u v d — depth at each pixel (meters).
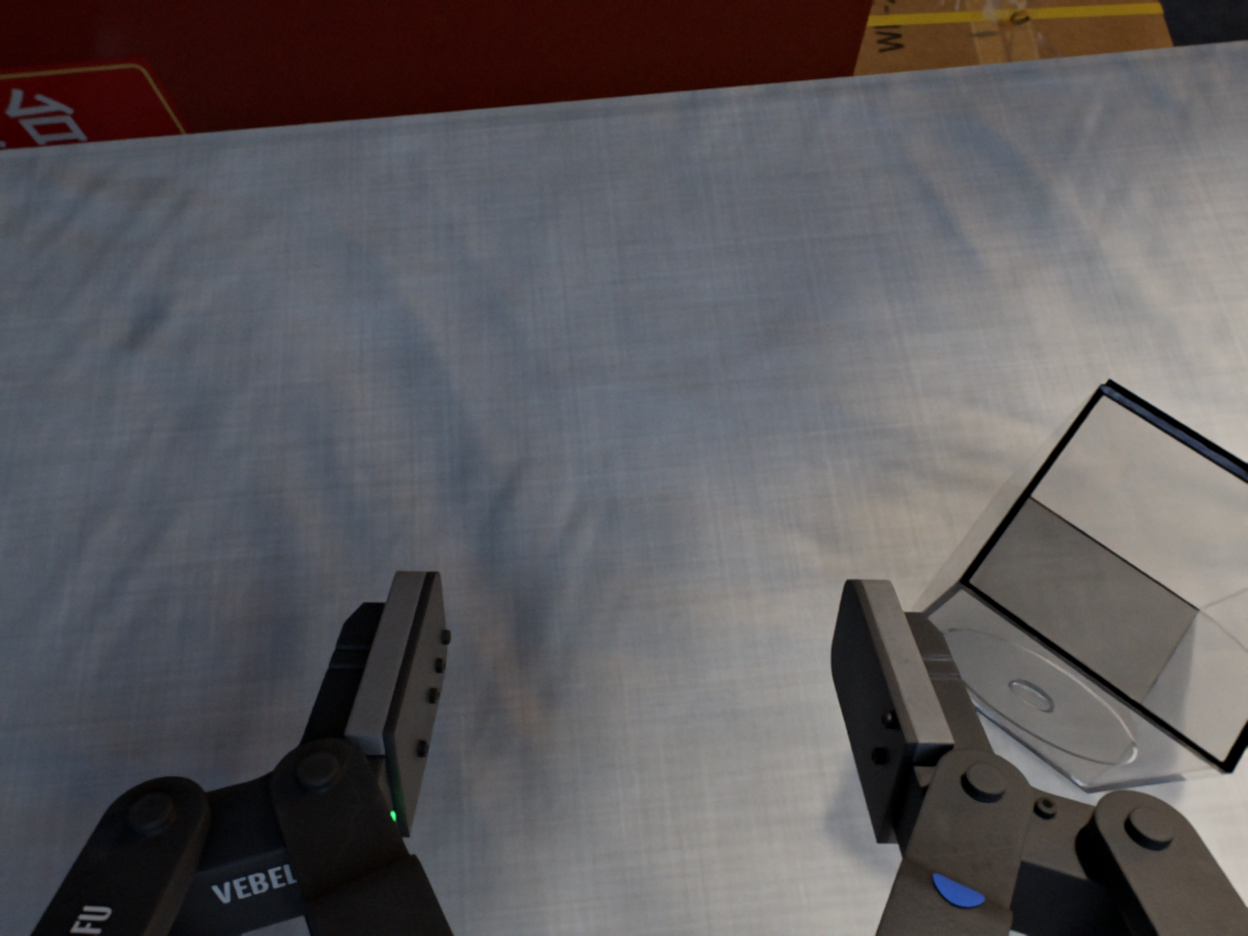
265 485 0.340
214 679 0.313
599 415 0.348
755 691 0.307
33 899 0.288
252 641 0.318
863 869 0.286
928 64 0.778
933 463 0.337
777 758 0.299
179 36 0.574
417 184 0.391
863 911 0.282
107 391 0.356
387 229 0.383
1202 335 0.355
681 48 0.622
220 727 0.307
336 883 0.103
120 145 0.403
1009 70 0.408
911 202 0.382
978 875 0.106
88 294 0.373
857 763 0.147
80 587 0.326
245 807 0.117
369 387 0.354
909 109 0.401
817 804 0.294
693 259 0.374
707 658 0.312
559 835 0.292
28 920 0.286
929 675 0.140
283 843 0.113
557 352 0.359
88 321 0.369
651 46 0.618
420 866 0.100
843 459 0.339
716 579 0.322
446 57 0.609
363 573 0.326
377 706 0.127
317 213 0.387
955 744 0.129
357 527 0.333
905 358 0.354
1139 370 0.350
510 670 0.312
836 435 0.343
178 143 0.402
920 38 0.790
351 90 0.627
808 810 0.293
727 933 0.280
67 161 0.400
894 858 0.287
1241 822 0.289
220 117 0.637
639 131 0.400
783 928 0.280
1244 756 0.296
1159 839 0.109
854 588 0.151
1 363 0.362
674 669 0.311
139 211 0.389
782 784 0.296
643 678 0.310
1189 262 0.368
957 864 0.108
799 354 0.356
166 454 0.345
